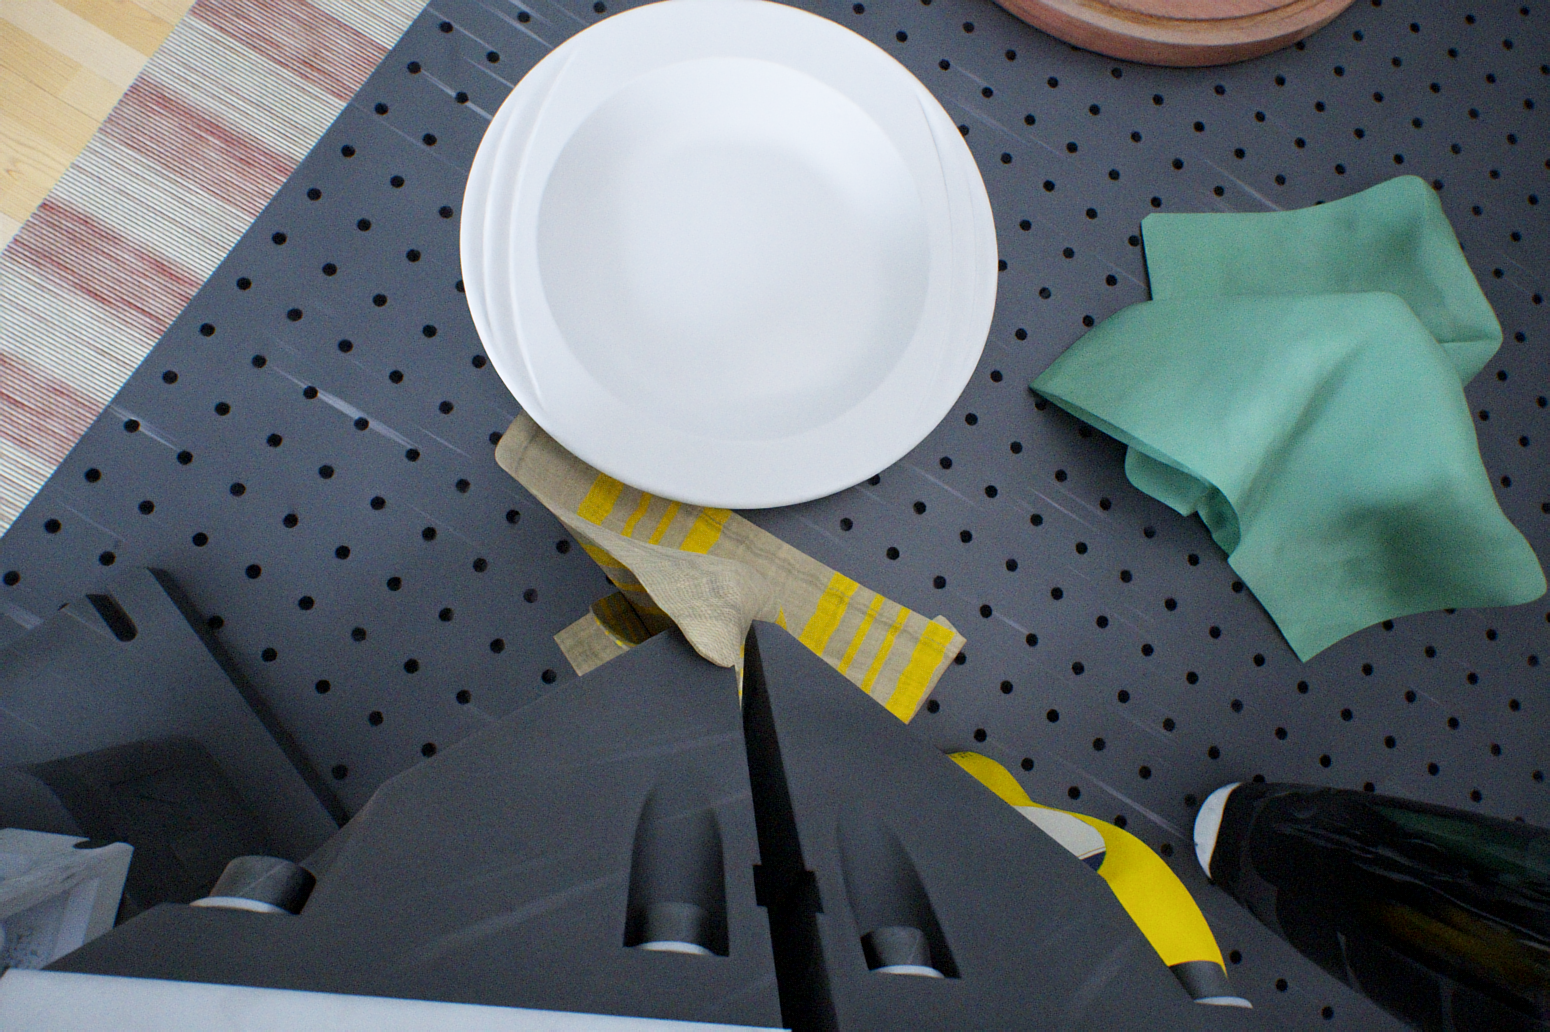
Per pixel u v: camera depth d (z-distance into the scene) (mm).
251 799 263
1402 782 322
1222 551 325
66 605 275
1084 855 182
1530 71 371
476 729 284
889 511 311
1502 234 359
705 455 275
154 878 210
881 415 284
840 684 91
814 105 303
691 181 306
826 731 78
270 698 277
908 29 336
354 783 277
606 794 59
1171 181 342
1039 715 308
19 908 166
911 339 290
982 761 274
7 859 181
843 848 62
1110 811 307
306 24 1102
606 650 291
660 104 299
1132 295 334
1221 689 318
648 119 300
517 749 62
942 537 312
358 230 299
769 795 73
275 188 1070
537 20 317
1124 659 315
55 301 1021
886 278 310
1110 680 313
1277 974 307
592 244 300
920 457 315
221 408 290
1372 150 356
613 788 60
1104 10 334
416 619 286
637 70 289
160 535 279
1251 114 351
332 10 1108
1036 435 321
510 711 286
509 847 51
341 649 282
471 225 274
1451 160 360
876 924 58
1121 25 331
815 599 302
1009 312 326
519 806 55
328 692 279
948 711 304
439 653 285
